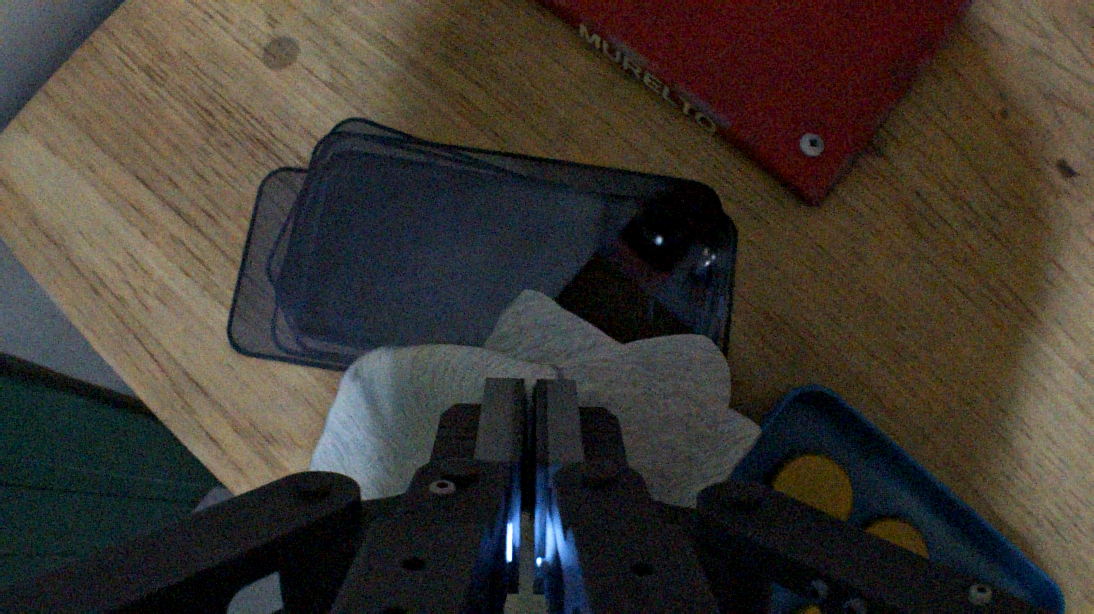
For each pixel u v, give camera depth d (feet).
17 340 1.441
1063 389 0.975
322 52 1.072
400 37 1.076
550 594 0.394
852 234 1.019
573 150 1.041
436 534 0.307
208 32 1.081
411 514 0.352
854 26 1.040
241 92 1.060
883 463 0.938
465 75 1.063
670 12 1.041
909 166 1.039
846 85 1.021
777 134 1.005
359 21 1.082
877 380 0.979
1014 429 0.965
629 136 1.045
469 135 1.045
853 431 0.938
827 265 1.010
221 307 0.996
